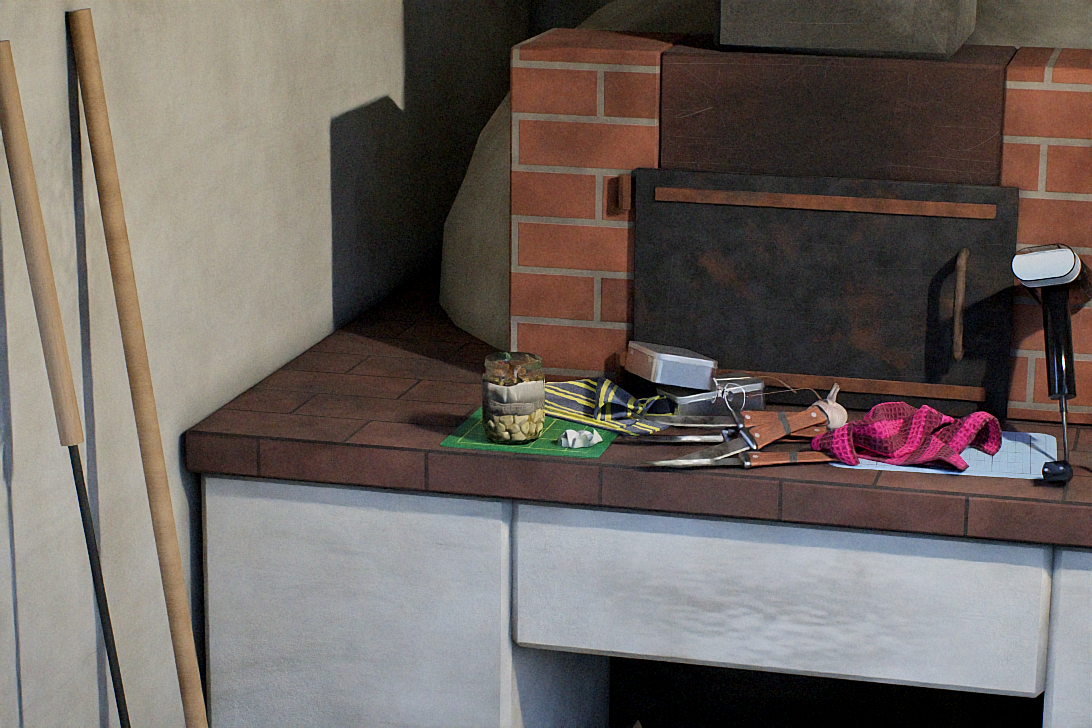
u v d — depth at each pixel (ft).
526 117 12.039
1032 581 10.767
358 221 13.829
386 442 11.354
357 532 11.500
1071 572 10.715
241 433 11.475
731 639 11.169
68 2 10.116
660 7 13.326
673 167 11.917
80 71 10.126
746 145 11.805
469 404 12.003
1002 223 11.554
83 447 10.553
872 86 11.595
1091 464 11.118
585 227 12.094
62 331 9.659
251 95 12.137
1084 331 11.616
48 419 10.207
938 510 10.711
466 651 11.504
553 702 12.361
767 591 11.075
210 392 11.893
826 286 11.827
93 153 10.196
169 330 11.360
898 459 11.099
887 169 11.667
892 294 11.758
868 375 11.877
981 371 11.739
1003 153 11.518
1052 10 12.797
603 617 11.297
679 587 11.173
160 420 11.332
